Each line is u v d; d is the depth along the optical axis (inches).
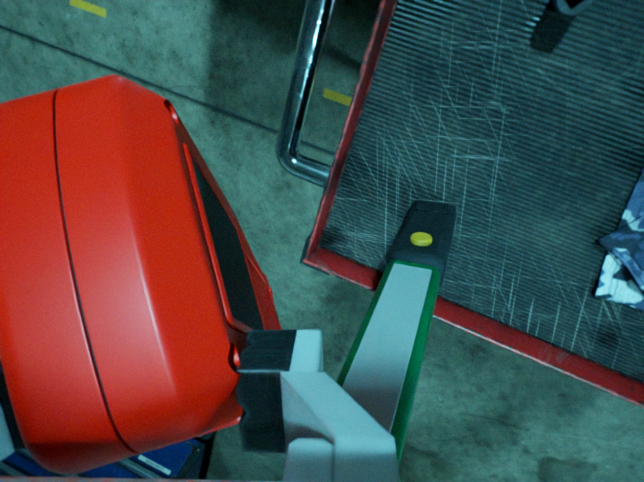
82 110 3.13
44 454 2.64
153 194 2.96
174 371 2.68
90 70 59.48
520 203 15.57
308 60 16.56
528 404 60.61
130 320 2.68
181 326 2.78
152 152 3.12
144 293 2.71
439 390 64.65
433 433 68.93
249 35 50.35
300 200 57.91
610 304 16.13
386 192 17.03
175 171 3.16
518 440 64.01
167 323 2.72
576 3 12.56
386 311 10.54
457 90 14.60
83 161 2.94
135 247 2.76
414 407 67.78
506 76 13.95
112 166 2.92
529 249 16.20
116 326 2.68
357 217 17.93
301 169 18.67
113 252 2.75
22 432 2.65
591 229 15.18
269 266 64.63
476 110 14.68
